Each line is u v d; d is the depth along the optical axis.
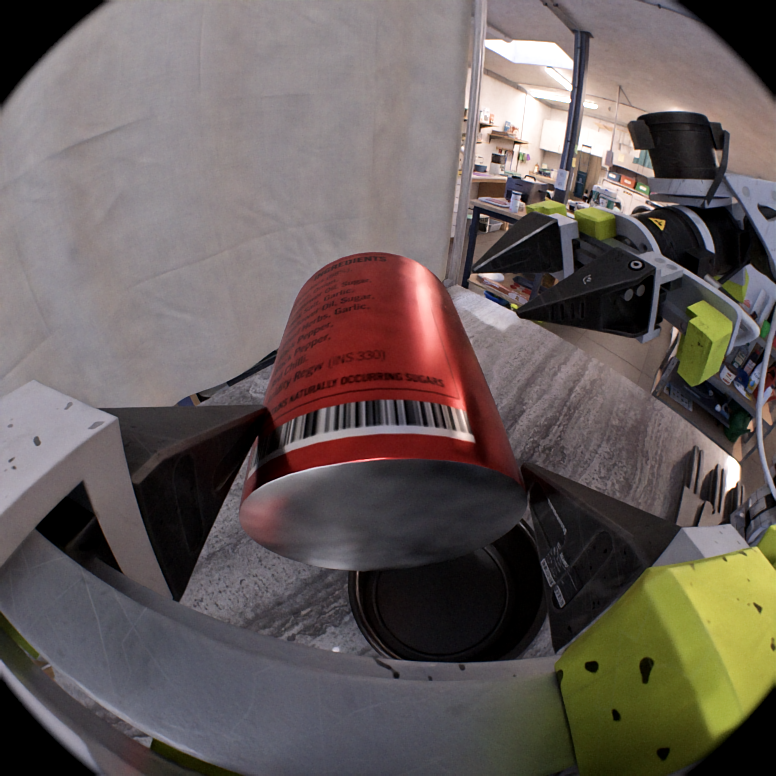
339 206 0.513
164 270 0.373
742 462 1.337
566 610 0.055
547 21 1.045
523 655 0.260
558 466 0.449
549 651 0.259
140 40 0.125
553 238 0.161
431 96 0.483
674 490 0.402
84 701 0.121
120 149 0.225
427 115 0.512
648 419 0.522
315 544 0.097
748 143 1.023
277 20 0.224
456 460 0.066
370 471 0.066
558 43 1.397
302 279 0.568
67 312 0.280
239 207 0.406
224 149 0.328
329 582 0.327
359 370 0.082
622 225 0.136
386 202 0.583
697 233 0.115
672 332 2.653
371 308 0.103
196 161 0.307
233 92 0.277
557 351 0.662
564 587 0.059
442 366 0.089
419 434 0.068
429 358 0.089
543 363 0.628
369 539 0.095
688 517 0.327
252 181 0.398
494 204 1.862
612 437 0.490
